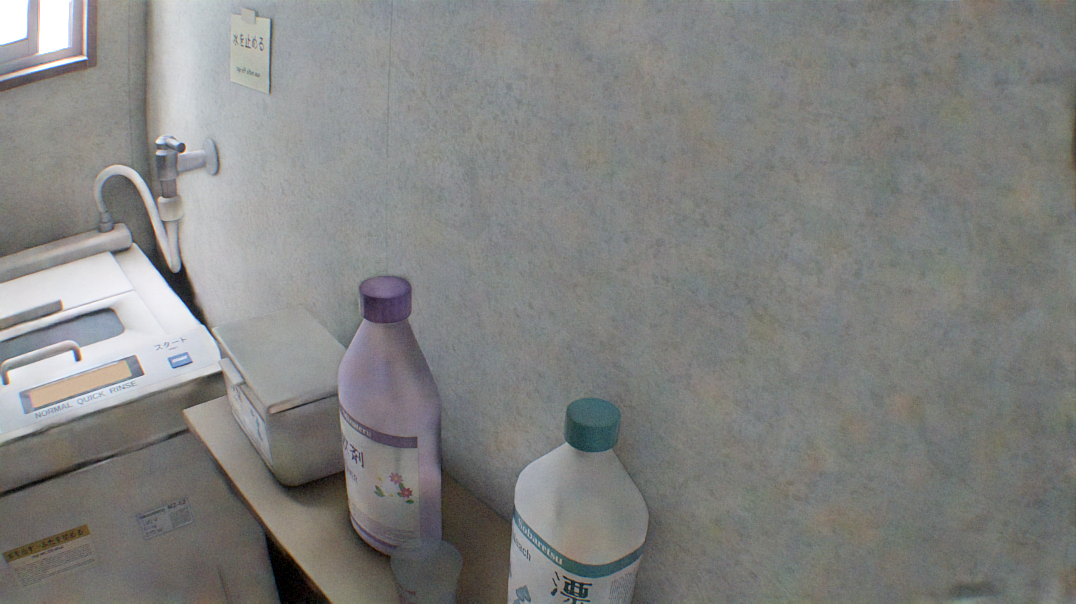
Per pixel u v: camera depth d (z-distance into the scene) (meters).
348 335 0.824
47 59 1.125
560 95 0.507
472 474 0.709
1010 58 0.284
